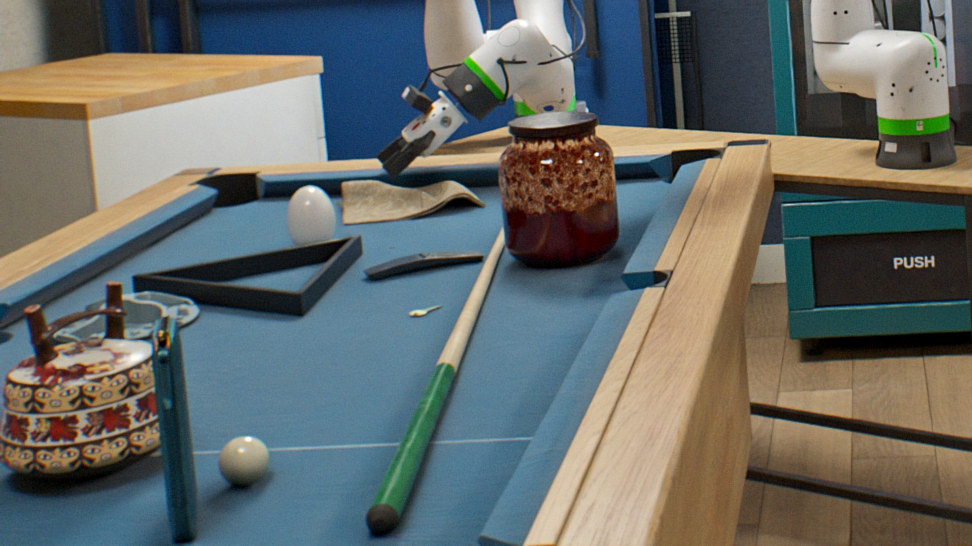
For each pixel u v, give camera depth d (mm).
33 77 3729
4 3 4262
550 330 1967
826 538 3096
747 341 4365
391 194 2734
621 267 2248
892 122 2971
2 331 2115
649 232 2286
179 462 1387
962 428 3627
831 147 3222
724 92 4894
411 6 4261
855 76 3035
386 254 2409
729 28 4873
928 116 2957
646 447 1448
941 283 4112
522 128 2240
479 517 1416
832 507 3239
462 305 2103
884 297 4122
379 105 4292
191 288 2192
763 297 4782
